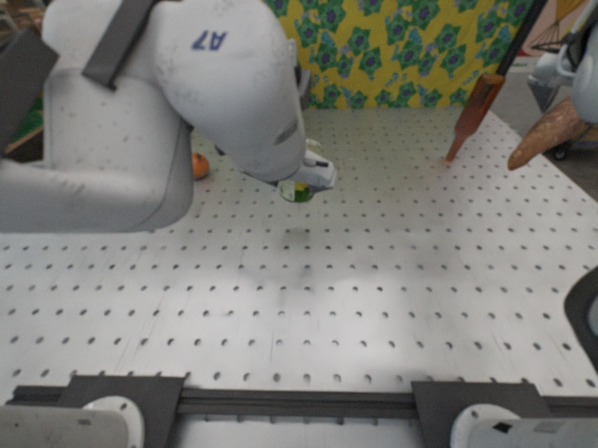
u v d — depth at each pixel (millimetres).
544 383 367
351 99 1002
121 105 121
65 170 113
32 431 205
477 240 549
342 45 858
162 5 120
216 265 525
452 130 882
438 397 330
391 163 757
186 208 155
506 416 307
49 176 88
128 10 117
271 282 493
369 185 689
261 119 127
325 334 423
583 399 329
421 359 393
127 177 119
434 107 1014
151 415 326
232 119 120
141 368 396
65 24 118
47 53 105
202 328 436
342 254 534
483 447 264
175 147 141
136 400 338
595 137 1983
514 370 379
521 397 328
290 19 805
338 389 369
